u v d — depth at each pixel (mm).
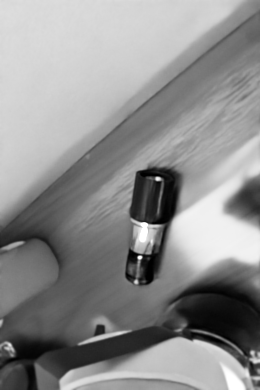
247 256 337
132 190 365
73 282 405
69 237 398
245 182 328
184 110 337
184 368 145
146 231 336
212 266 350
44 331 432
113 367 142
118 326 395
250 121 319
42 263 382
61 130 330
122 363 144
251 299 342
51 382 124
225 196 336
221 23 330
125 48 263
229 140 327
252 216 331
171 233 359
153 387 112
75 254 398
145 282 351
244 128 321
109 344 149
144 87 367
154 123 348
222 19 322
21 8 155
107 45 243
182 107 337
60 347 428
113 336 157
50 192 397
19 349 454
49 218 402
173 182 329
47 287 396
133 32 248
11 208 445
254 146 321
